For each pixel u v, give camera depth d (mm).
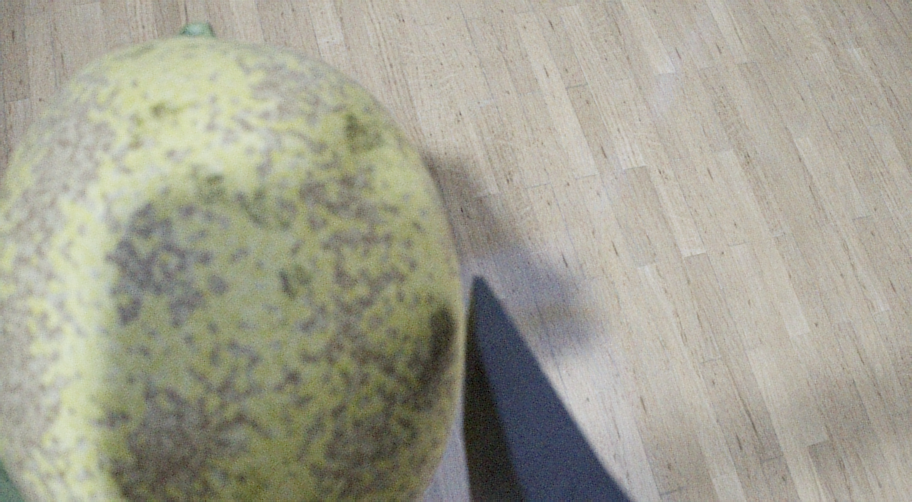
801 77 497
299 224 92
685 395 415
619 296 428
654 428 407
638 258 437
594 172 450
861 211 470
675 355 422
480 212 432
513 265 425
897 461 421
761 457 410
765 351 430
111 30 437
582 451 82
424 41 463
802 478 410
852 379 433
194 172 89
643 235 442
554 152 451
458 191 434
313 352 93
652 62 482
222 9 452
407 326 103
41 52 427
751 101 484
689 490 399
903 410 431
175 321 88
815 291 447
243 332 89
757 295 440
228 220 89
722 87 484
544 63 470
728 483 403
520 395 88
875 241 465
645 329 424
